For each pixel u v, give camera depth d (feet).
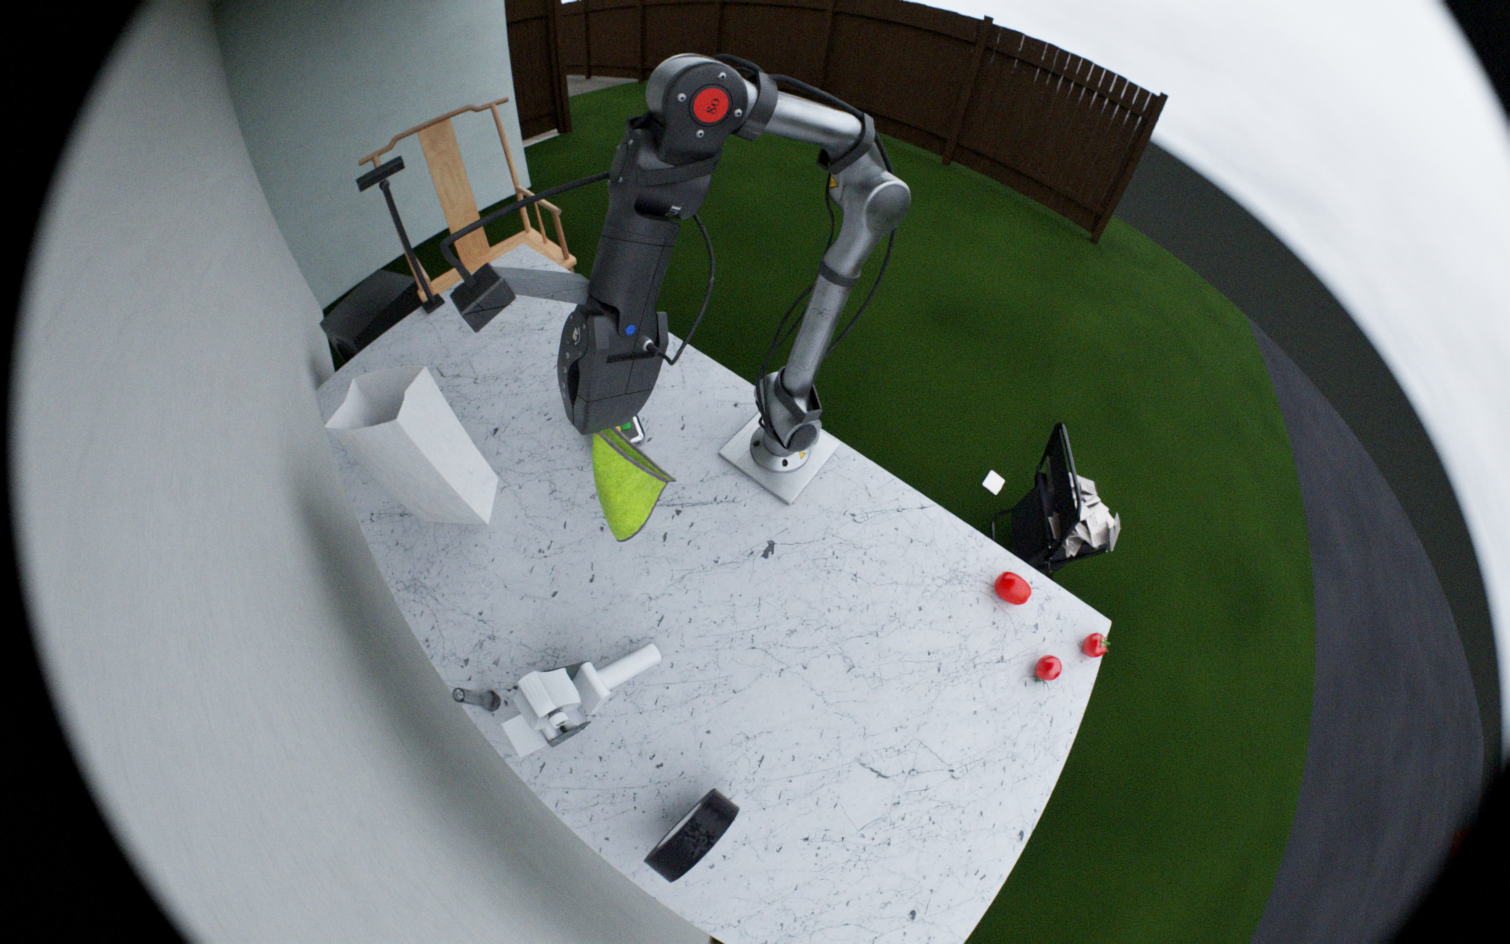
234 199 2.170
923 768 1.613
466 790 1.795
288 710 0.883
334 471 3.368
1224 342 10.420
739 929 1.095
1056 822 3.120
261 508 1.568
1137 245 13.690
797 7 12.548
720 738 1.634
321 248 5.676
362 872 0.579
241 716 0.562
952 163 14.409
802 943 1.069
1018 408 6.669
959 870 1.298
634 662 1.650
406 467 1.521
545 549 2.023
